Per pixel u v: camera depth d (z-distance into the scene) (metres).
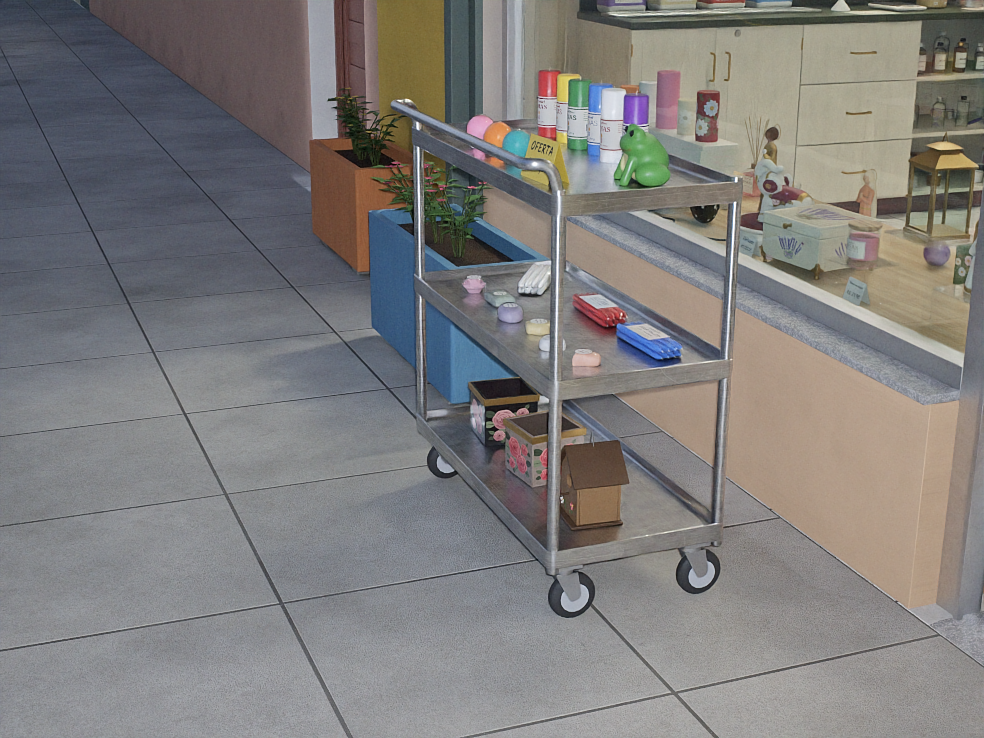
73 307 5.044
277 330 4.782
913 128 6.469
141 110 9.443
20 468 3.652
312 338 4.697
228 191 6.940
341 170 5.427
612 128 2.974
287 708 2.589
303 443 3.818
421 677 2.692
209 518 3.366
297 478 3.593
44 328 4.804
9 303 5.093
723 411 2.855
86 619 2.900
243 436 3.866
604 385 2.734
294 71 7.460
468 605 2.962
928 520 2.886
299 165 7.582
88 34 14.313
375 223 4.525
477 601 2.978
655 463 3.686
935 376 2.879
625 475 2.948
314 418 3.997
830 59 6.031
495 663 2.740
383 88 5.997
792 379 3.262
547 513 2.794
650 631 2.857
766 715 2.566
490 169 2.861
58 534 3.281
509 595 3.003
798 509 3.301
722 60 5.850
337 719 2.555
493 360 4.015
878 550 3.018
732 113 5.938
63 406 4.086
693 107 4.443
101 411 4.048
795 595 3.001
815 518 3.237
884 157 6.279
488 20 4.837
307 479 3.587
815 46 5.986
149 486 3.544
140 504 3.441
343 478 3.594
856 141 6.201
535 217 4.596
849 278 3.433
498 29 4.859
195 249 5.840
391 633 2.850
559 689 2.651
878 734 2.506
